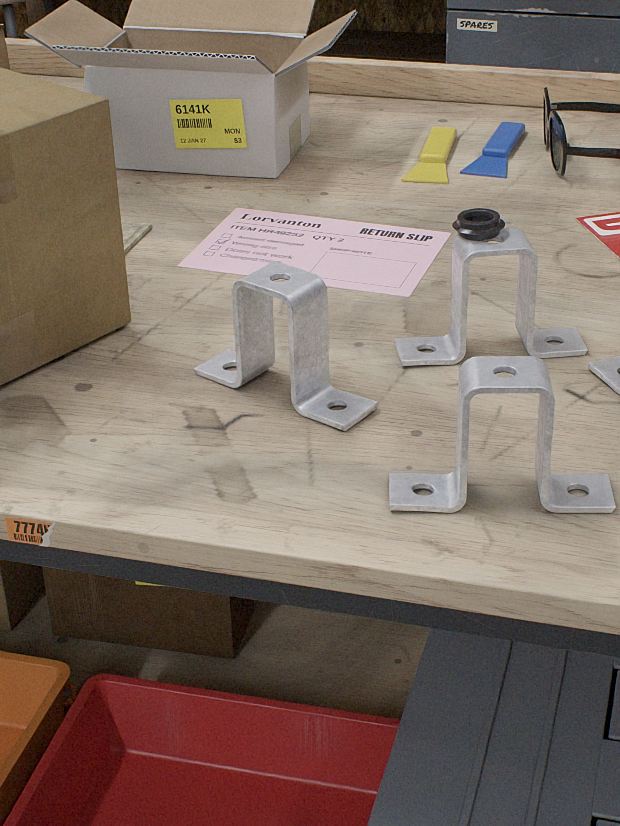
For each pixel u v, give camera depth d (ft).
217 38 4.925
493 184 4.589
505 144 4.804
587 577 2.790
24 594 5.930
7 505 3.057
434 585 2.815
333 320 3.779
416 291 3.919
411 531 2.938
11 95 3.475
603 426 3.279
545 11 8.358
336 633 5.786
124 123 4.690
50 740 5.123
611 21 8.284
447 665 4.107
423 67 5.273
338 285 3.960
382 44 10.521
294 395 3.336
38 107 3.391
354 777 4.995
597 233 4.220
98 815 4.946
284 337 3.701
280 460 3.186
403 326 3.739
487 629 3.046
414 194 4.531
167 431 3.307
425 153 4.749
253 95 4.531
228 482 3.114
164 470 3.162
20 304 3.439
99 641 5.779
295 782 5.055
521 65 8.562
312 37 4.745
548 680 4.042
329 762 4.993
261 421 3.335
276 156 4.639
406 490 3.030
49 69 5.699
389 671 5.578
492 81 5.226
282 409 3.381
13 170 3.288
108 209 3.560
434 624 3.079
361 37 10.693
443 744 3.831
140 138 4.704
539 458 2.974
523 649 4.160
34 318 3.489
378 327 3.737
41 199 3.382
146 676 5.587
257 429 3.305
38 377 3.547
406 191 4.555
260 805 4.969
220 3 4.973
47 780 4.721
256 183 4.646
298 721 4.946
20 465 3.194
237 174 4.691
